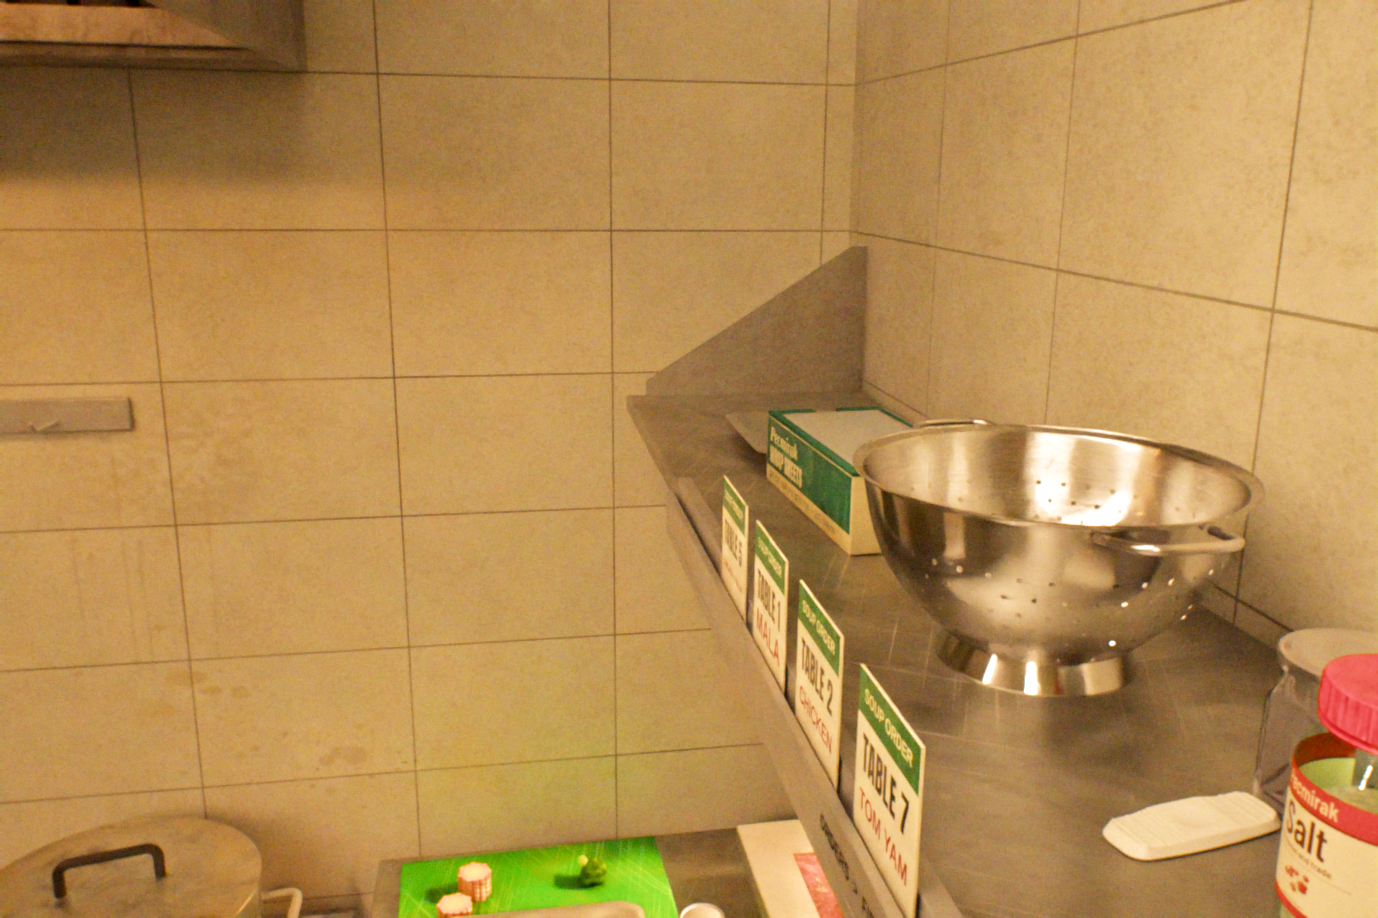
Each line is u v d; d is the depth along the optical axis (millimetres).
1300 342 723
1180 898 491
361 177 1514
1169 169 858
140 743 1639
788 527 991
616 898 1629
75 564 1565
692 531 919
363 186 1517
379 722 1695
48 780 1628
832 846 525
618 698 1754
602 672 1739
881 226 1507
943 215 1296
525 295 1588
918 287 1380
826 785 543
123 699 1620
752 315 1551
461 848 1766
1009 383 1141
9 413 1494
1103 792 574
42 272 1473
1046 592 618
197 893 1410
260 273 1520
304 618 1639
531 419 1629
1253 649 748
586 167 1562
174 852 1489
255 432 1567
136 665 1612
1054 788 577
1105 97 945
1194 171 827
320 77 1477
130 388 1525
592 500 1673
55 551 1557
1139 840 521
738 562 757
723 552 809
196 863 1467
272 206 1503
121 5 1279
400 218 1535
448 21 1489
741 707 1794
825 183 1625
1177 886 499
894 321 1468
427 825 1747
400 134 1510
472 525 1650
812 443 997
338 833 1724
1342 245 685
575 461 1655
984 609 643
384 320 1562
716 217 1609
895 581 864
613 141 1560
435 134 1518
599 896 1633
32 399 1499
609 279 1603
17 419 1498
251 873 1464
